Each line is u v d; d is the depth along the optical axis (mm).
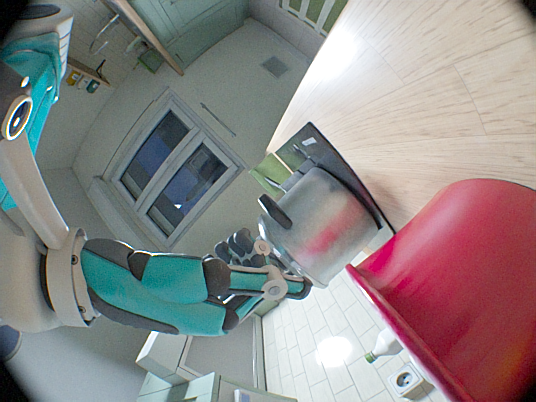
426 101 81
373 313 520
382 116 133
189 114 1480
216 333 62
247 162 1524
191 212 1597
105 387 390
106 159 1374
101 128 1309
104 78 937
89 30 474
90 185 1268
